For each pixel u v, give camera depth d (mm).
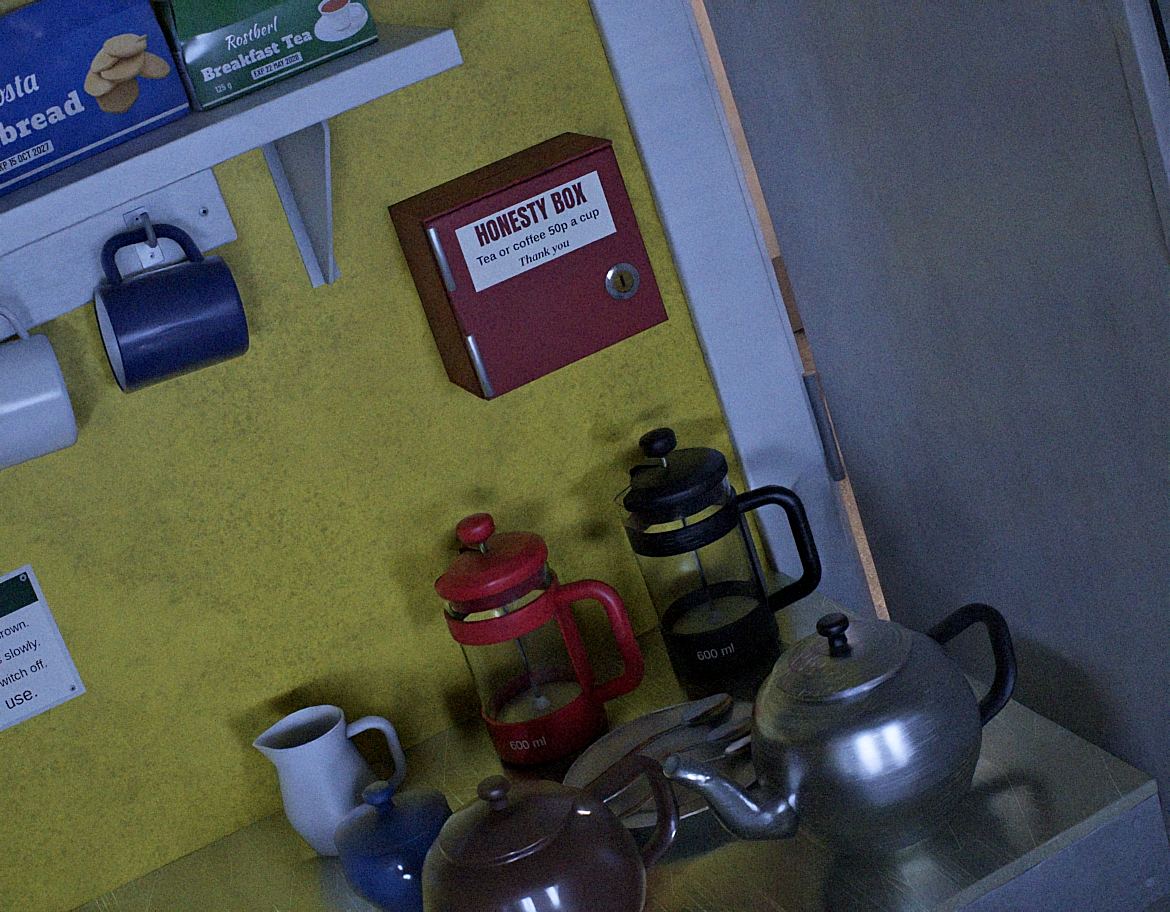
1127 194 1294
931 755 1362
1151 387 1362
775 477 1842
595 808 1376
